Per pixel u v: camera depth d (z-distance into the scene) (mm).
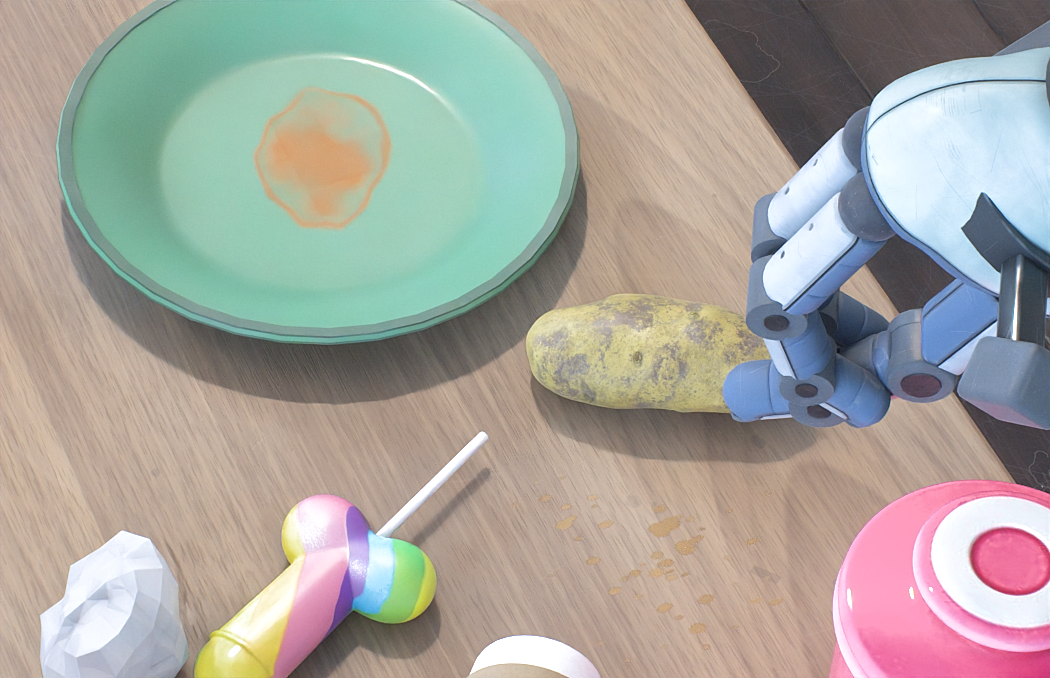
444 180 1159
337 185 1153
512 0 1233
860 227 804
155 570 988
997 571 922
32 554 1041
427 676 1018
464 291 1102
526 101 1171
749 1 2343
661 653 1029
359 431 1084
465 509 1064
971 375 771
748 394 896
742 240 1155
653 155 1181
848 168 823
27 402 1084
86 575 996
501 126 1169
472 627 1032
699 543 1060
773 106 2270
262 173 1156
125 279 1098
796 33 2323
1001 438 2076
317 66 1195
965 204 787
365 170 1159
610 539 1059
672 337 1076
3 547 1042
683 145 1185
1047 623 910
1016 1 2360
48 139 1168
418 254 1134
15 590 1031
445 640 1028
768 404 895
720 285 1139
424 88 1190
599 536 1060
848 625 934
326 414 1088
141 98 1166
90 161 1136
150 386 1092
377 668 1019
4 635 1019
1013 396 754
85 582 994
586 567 1051
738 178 1175
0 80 1187
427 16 1199
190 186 1149
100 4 1217
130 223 1121
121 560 991
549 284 1134
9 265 1125
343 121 1176
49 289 1119
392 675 1017
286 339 1083
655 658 1028
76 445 1073
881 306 1137
